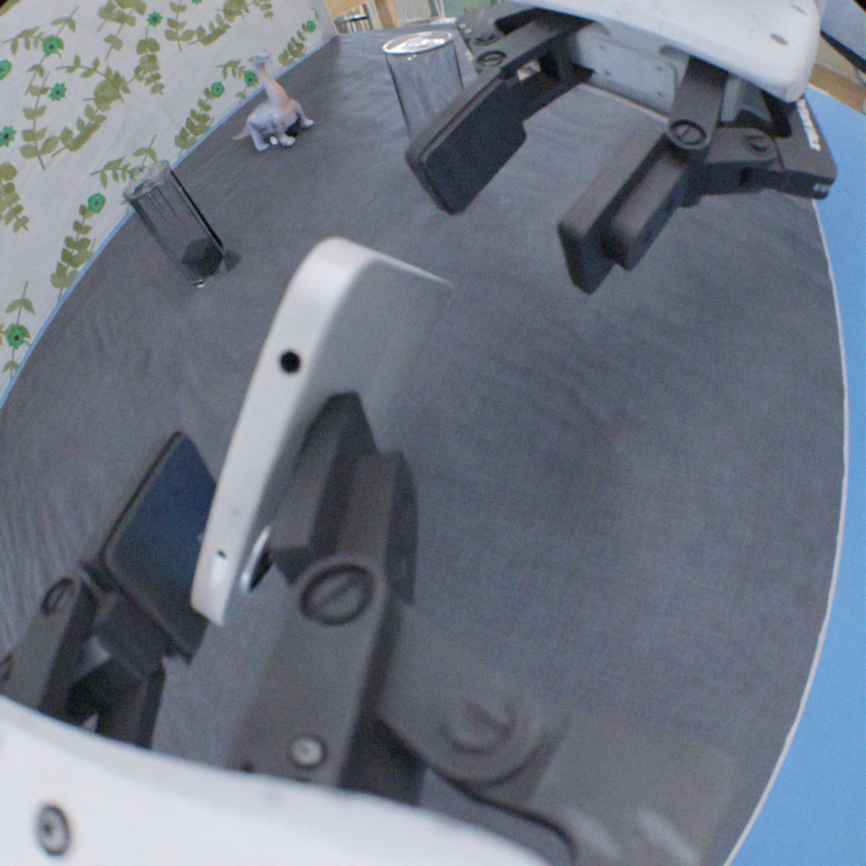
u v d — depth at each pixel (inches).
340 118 21.06
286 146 20.77
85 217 20.12
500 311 13.36
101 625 2.48
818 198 3.51
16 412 17.33
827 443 9.70
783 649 8.07
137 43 16.80
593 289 4.71
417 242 15.27
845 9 3.02
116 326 17.45
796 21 2.50
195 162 23.07
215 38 21.51
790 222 12.93
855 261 11.74
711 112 3.38
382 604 2.00
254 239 17.42
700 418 10.85
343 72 24.77
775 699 7.62
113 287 19.01
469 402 12.33
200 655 10.80
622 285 12.97
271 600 11.12
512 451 11.54
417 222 15.75
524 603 10.00
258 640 10.74
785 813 6.14
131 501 3.02
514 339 12.87
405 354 6.51
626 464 10.81
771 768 6.87
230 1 20.41
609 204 3.64
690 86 3.48
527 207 15.10
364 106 21.23
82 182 18.88
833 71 77.87
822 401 10.18
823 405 10.13
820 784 6.14
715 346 11.56
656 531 10.01
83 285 20.20
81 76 14.94
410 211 16.11
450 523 11.10
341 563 2.25
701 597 9.14
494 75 4.19
